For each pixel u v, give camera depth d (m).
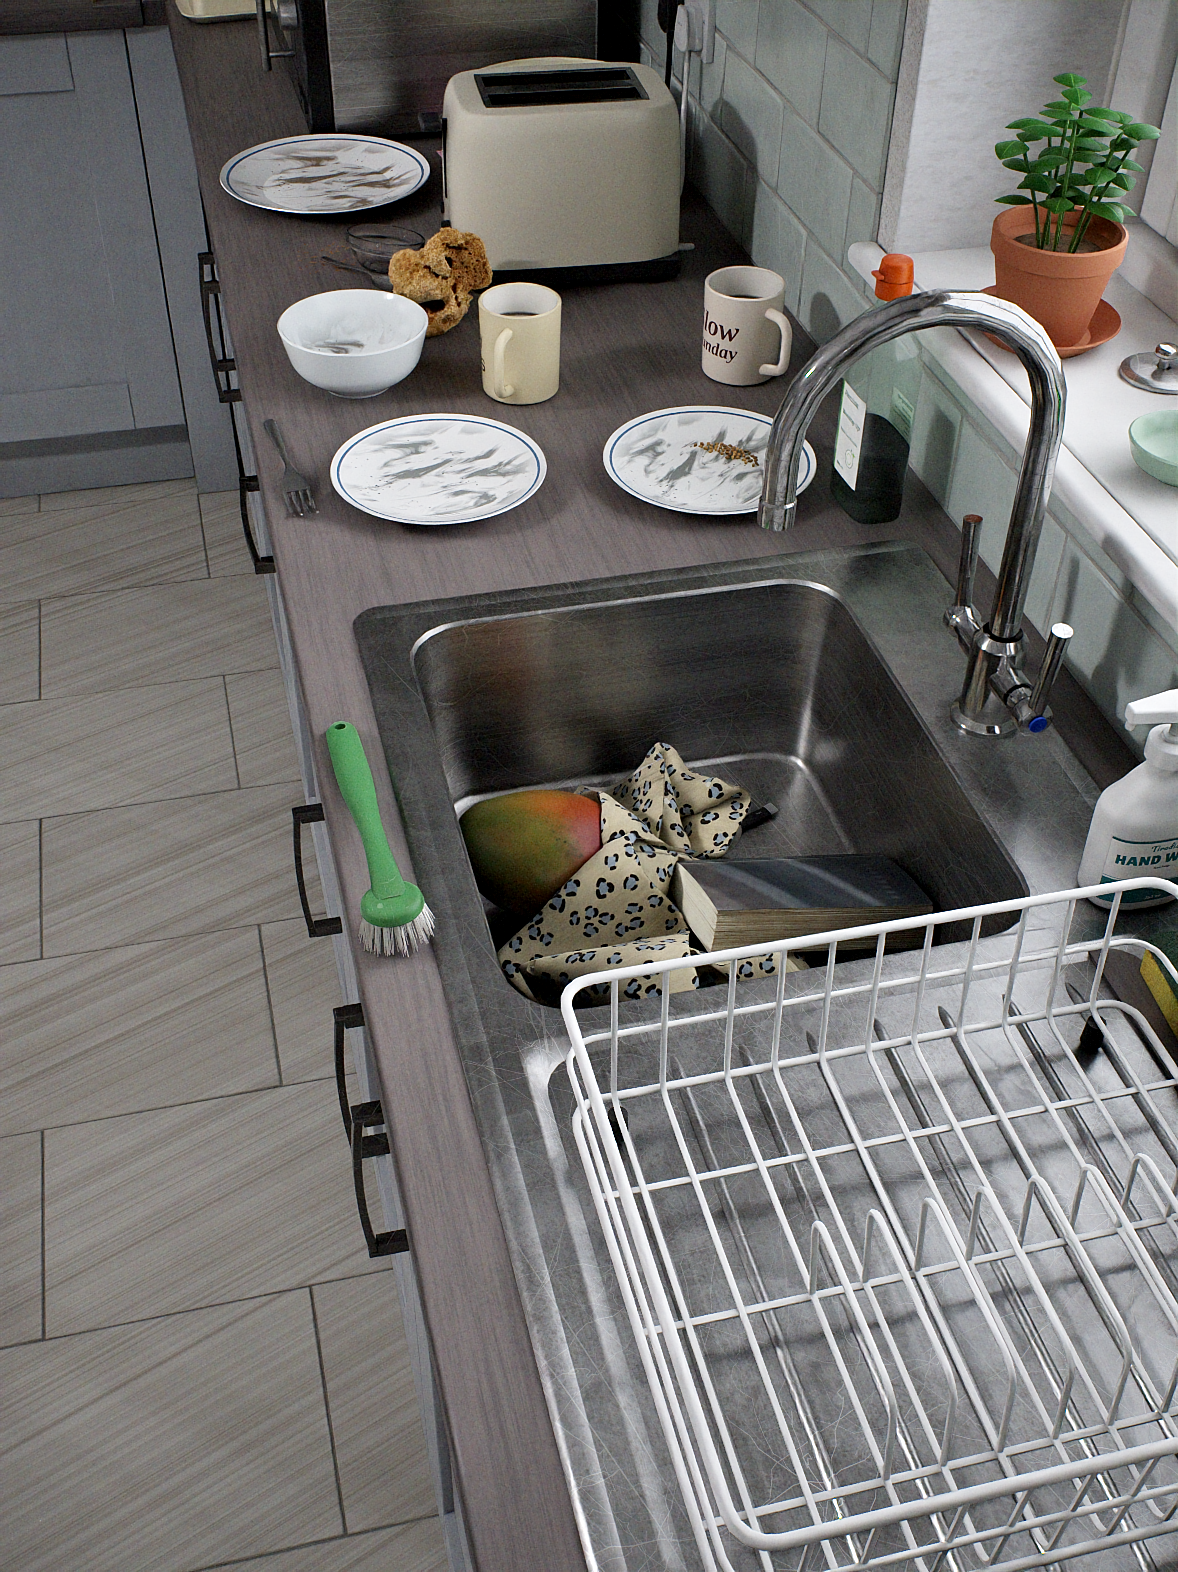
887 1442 0.794
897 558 1.475
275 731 2.731
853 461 1.491
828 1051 1.023
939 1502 0.705
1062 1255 0.945
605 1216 0.930
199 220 2.951
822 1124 1.013
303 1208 2.035
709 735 1.529
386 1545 1.725
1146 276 1.512
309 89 2.156
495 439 1.603
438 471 1.572
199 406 3.174
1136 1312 0.918
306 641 1.375
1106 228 1.411
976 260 1.572
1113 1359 0.896
